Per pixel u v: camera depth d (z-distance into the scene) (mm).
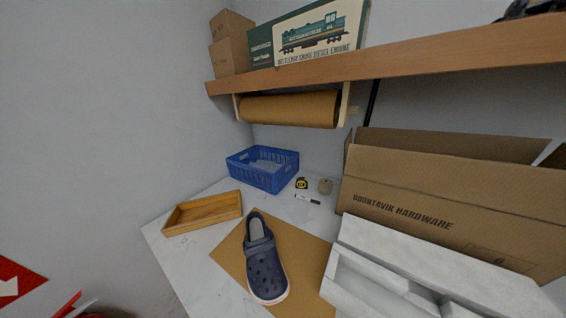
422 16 394
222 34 568
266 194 704
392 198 408
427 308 282
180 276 388
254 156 1022
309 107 478
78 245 430
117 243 512
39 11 304
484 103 399
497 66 211
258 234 466
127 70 446
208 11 611
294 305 321
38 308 383
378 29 455
